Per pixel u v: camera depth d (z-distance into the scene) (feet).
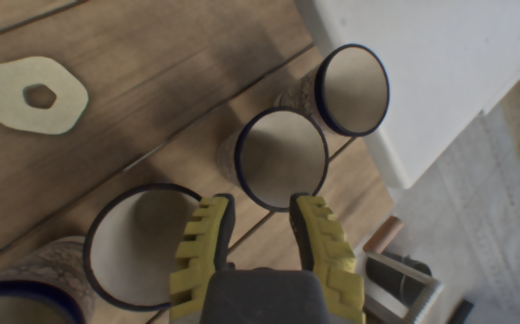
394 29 1.216
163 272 0.549
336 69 0.731
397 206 5.427
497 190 7.109
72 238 0.645
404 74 1.261
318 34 1.142
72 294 0.427
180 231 0.741
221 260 0.316
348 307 0.229
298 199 0.422
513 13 1.649
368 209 1.152
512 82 1.813
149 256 0.605
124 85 0.718
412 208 5.641
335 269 0.271
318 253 0.299
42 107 0.643
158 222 0.754
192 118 0.804
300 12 1.144
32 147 0.639
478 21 1.497
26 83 0.613
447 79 1.408
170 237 0.732
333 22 1.068
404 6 1.236
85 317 0.432
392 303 5.492
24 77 0.612
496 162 7.023
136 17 0.723
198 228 0.352
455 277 6.445
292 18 0.941
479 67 1.529
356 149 1.104
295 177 0.677
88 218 0.696
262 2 0.887
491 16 1.549
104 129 0.702
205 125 0.823
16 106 0.608
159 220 0.755
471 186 6.581
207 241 0.327
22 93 0.612
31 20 0.642
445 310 6.314
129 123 0.728
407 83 1.274
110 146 0.710
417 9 1.276
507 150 7.229
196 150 0.815
